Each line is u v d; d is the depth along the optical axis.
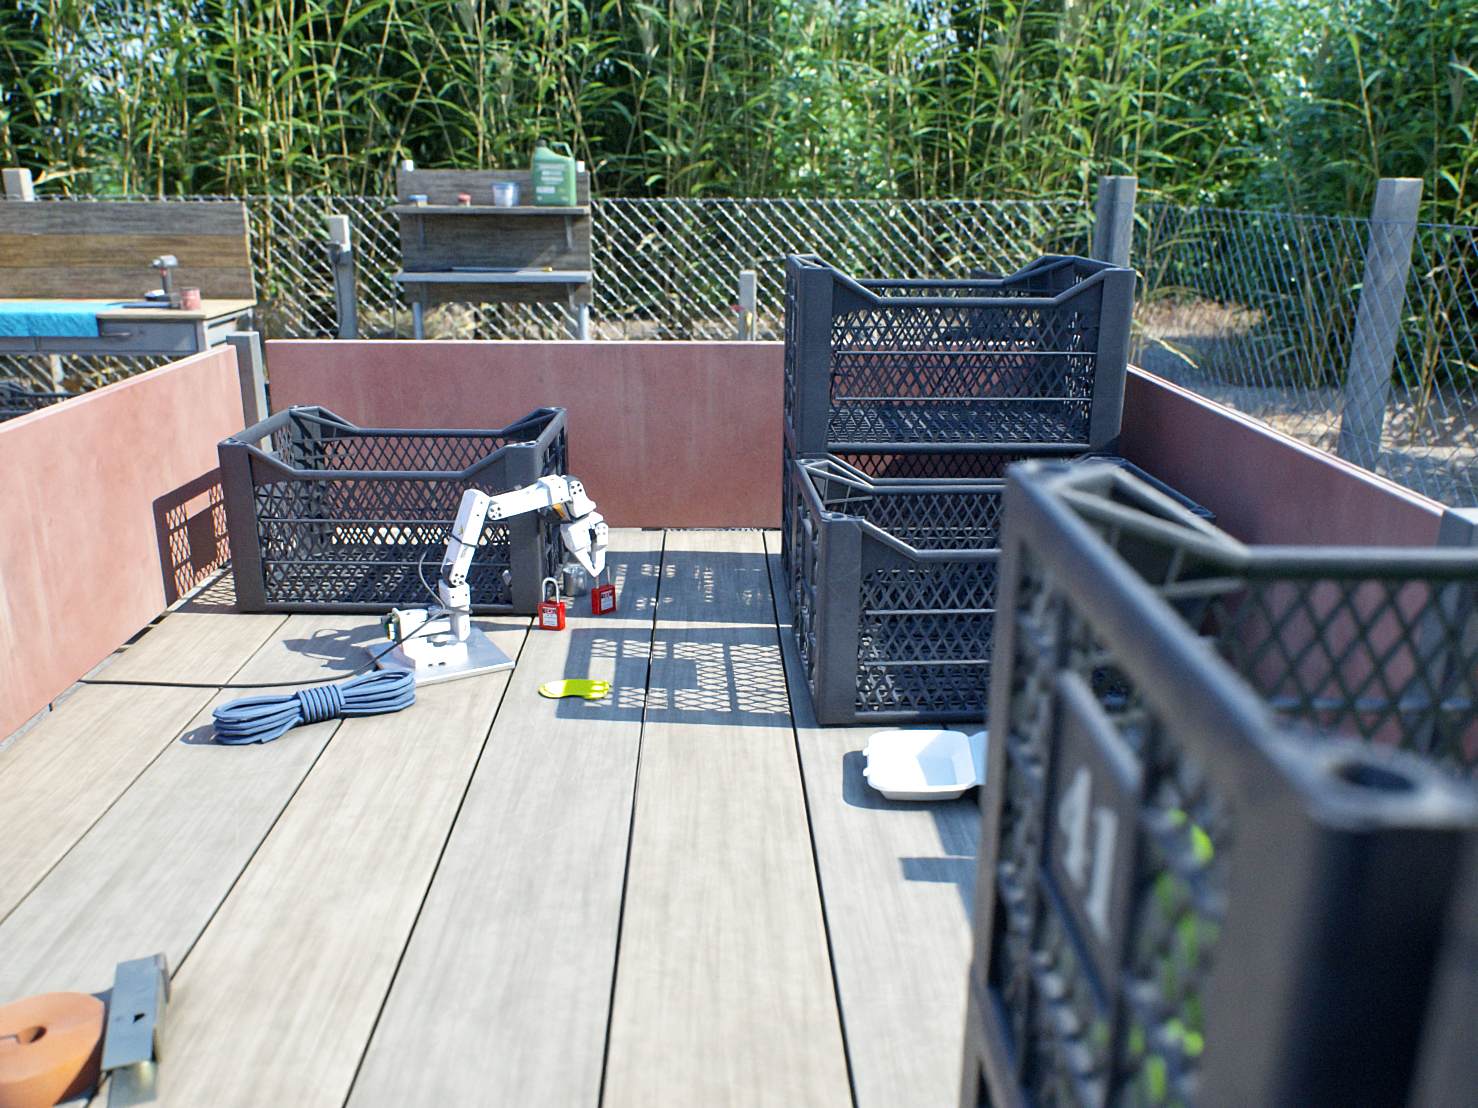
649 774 1.561
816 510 1.670
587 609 2.150
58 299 5.839
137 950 1.202
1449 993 0.235
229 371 2.400
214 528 2.326
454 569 1.868
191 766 1.574
